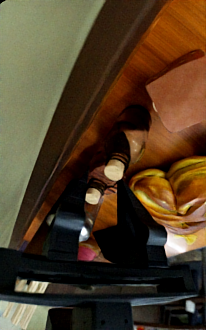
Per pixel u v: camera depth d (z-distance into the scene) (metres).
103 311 0.094
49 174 0.158
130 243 0.164
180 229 0.240
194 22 0.128
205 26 0.127
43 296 0.077
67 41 0.065
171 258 2.284
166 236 0.136
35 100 0.076
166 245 0.368
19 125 0.077
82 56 0.085
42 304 0.105
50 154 0.140
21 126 0.080
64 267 0.097
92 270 0.102
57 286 2.401
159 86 0.148
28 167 0.140
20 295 0.074
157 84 0.148
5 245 0.336
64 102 0.105
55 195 0.367
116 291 2.871
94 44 0.079
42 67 0.062
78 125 0.115
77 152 0.267
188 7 0.122
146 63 0.163
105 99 0.185
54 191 0.358
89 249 0.423
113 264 0.114
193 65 0.129
